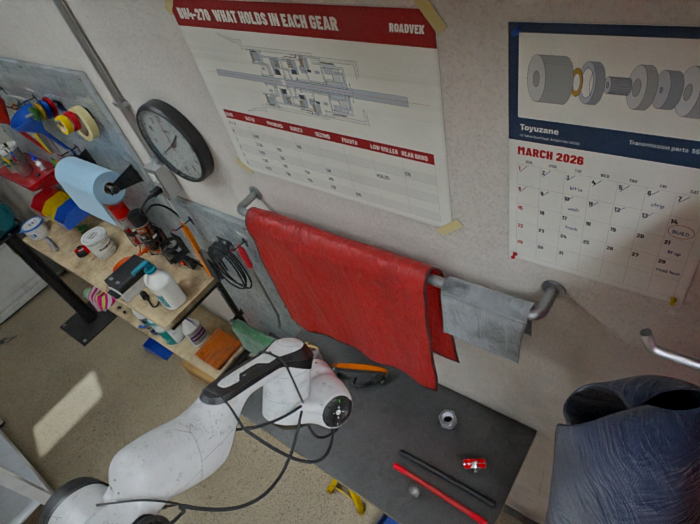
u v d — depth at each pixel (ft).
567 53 1.960
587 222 2.484
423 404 4.826
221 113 3.764
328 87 2.886
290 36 2.775
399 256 3.356
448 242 3.263
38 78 5.291
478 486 4.209
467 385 4.612
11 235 8.941
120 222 6.541
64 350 10.646
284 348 3.153
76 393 9.751
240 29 2.975
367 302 3.848
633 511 1.692
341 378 5.230
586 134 2.155
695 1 1.613
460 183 2.817
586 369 3.362
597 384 1.880
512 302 2.901
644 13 1.718
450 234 3.192
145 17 3.468
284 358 3.086
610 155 2.159
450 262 3.407
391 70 2.529
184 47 3.449
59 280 10.166
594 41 1.871
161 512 7.721
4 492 7.702
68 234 8.183
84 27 4.069
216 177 4.607
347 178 3.408
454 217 3.053
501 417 4.569
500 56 2.138
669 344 2.752
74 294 10.527
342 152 3.238
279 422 3.189
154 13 3.373
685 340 2.663
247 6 2.806
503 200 2.717
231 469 7.949
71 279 12.301
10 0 4.511
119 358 10.132
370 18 2.382
